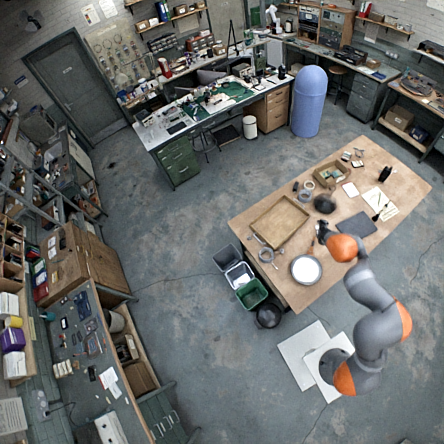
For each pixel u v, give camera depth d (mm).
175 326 2187
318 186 1808
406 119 2800
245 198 2831
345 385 787
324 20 2775
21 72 2386
